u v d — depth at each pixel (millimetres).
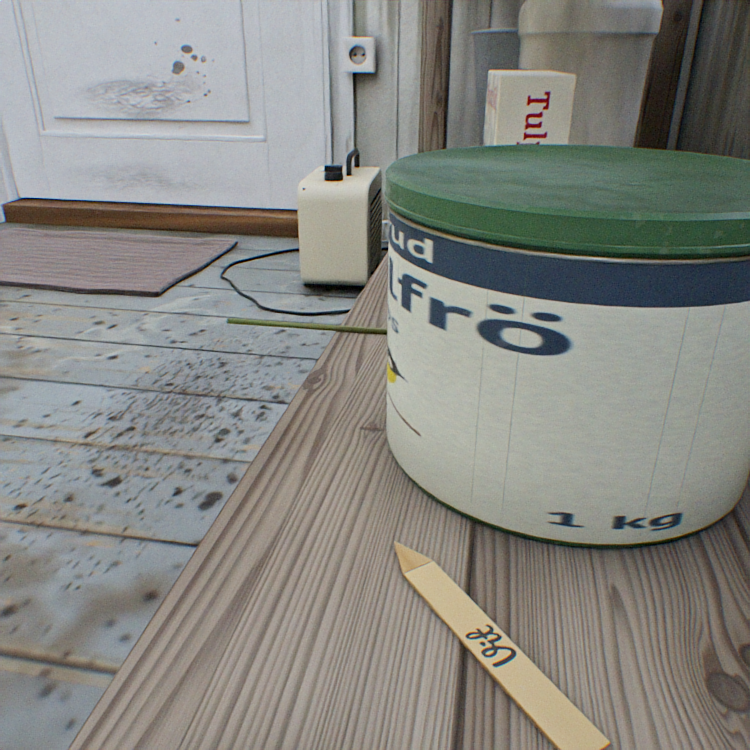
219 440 807
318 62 1498
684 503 299
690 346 262
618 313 256
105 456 775
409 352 324
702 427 282
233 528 317
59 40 1661
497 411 290
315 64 1501
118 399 902
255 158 1691
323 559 298
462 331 288
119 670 245
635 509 294
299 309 1220
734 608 273
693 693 236
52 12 1635
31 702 482
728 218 239
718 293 254
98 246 1586
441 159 364
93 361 1012
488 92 630
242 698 234
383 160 1586
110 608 563
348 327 539
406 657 250
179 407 882
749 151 1037
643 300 252
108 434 819
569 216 243
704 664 248
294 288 1329
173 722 225
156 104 1684
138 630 542
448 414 309
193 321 1164
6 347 1058
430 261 291
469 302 280
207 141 1696
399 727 224
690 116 1390
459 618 264
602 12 709
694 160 365
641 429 277
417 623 265
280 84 1604
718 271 250
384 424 407
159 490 715
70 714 473
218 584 284
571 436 281
